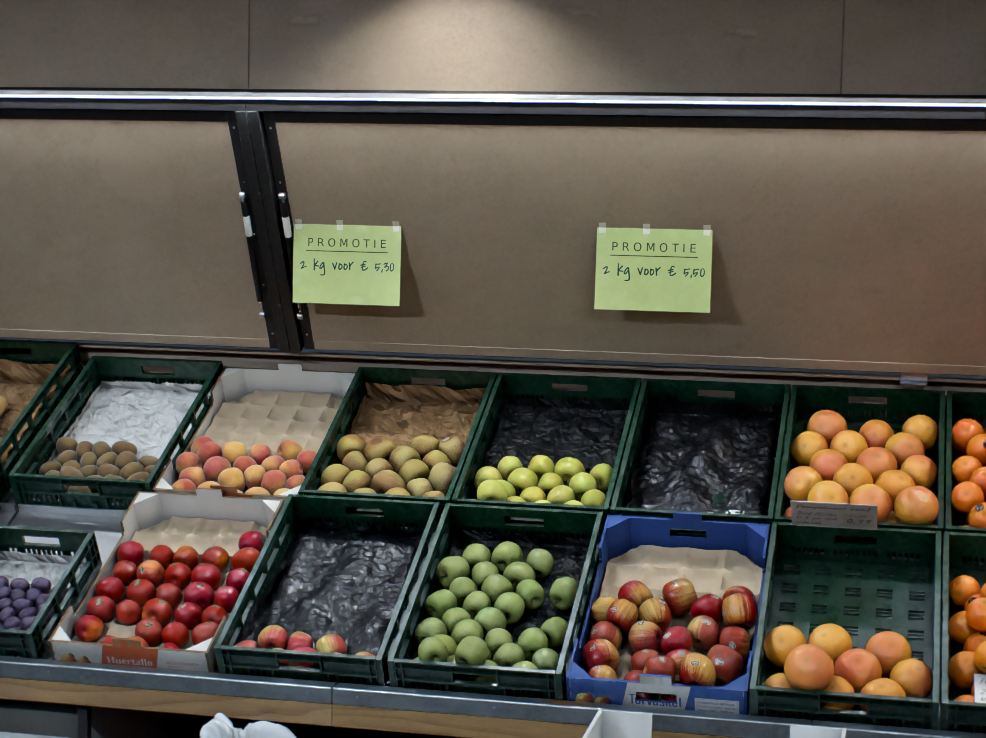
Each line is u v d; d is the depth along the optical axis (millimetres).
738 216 4773
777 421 5043
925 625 4355
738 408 5091
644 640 4295
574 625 4330
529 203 4874
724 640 4271
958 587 4361
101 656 4433
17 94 4956
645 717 3074
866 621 4384
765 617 4287
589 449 5055
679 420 5110
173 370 5522
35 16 4983
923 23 4492
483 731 4202
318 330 5248
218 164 4997
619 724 3084
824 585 4506
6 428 5383
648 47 4639
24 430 5368
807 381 5124
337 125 4855
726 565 4590
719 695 4106
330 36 4812
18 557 4836
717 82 4609
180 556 4728
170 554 4751
